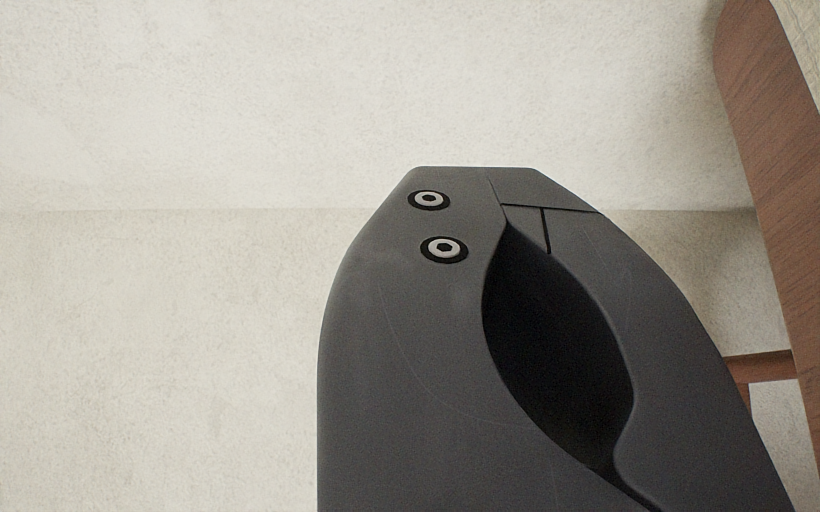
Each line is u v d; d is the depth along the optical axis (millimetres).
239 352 783
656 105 683
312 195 835
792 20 404
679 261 886
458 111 684
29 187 771
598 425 105
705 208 915
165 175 769
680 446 86
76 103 629
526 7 546
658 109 689
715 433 87
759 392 822
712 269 886
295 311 809
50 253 807
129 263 812
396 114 684
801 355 417
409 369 92
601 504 79
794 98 419
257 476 729
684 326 101
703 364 96
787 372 695
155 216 840
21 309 775
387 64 610
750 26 463
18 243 808
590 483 81
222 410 754
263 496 722
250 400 762
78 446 721
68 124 660
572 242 118
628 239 120
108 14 523
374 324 98
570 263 112
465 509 78
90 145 699
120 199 815
